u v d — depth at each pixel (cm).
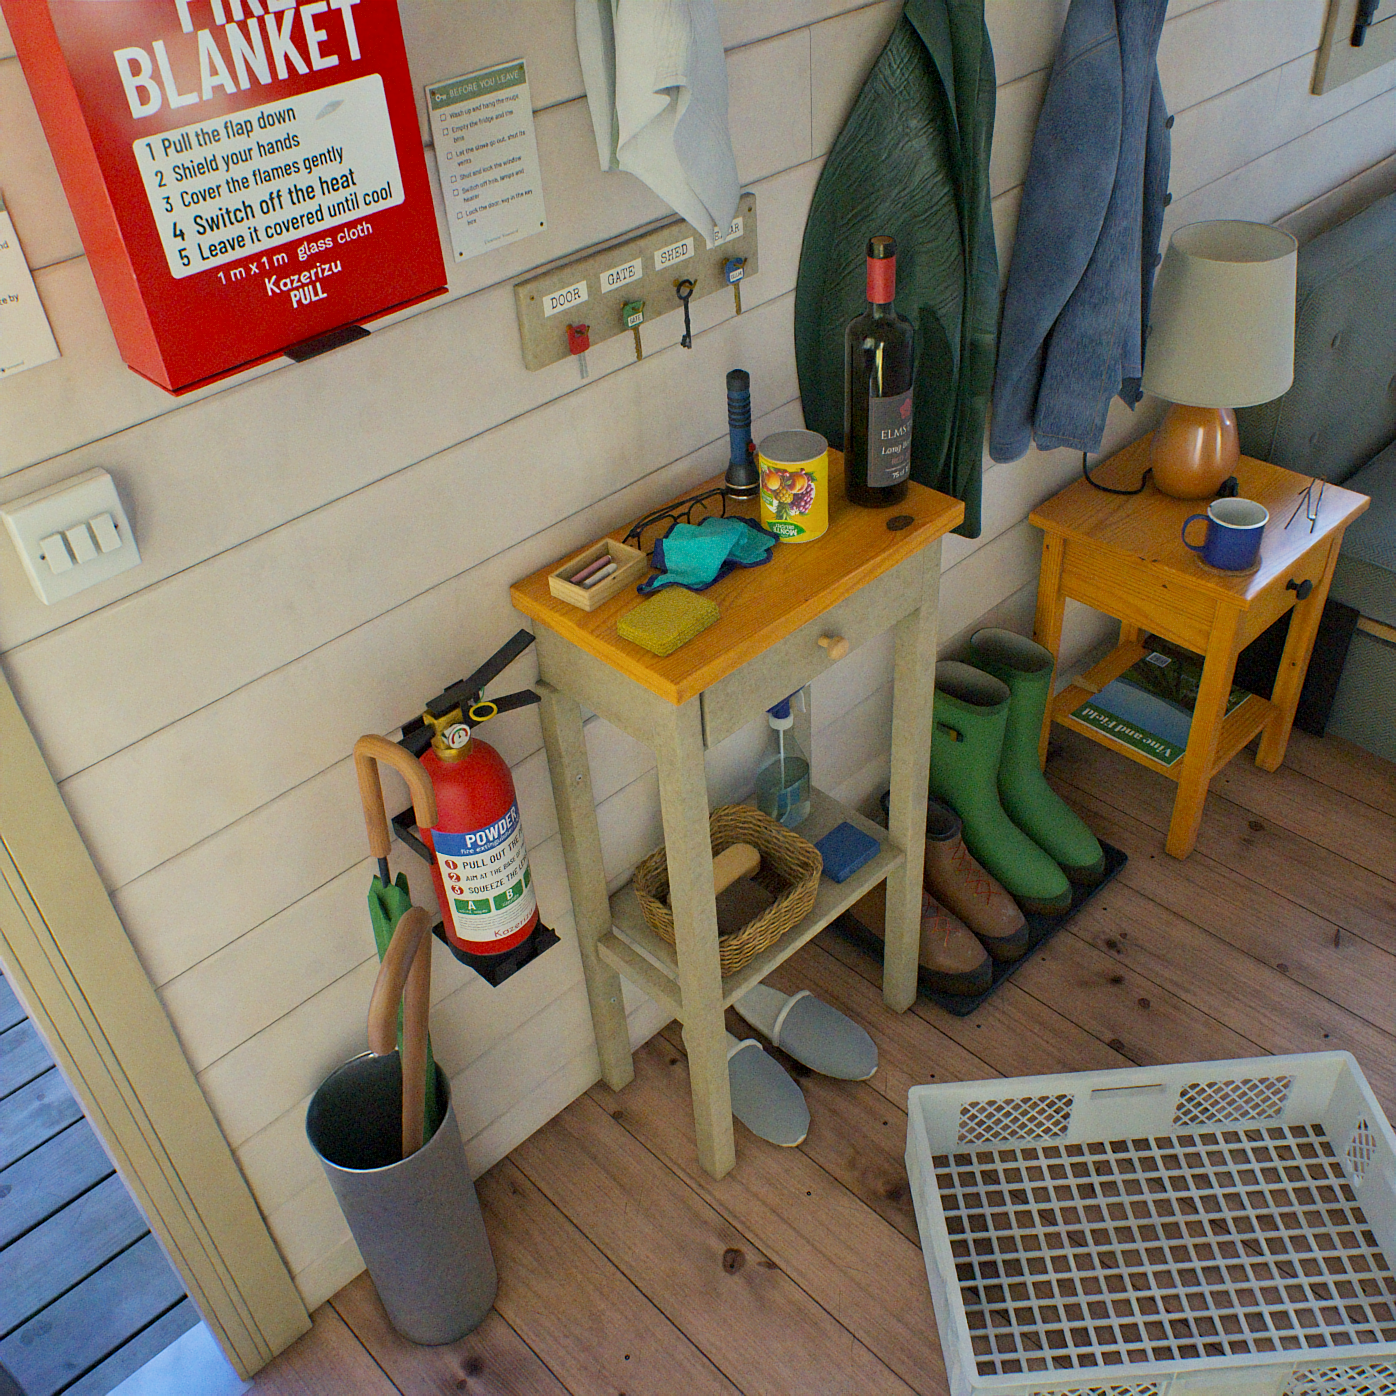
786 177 154.1
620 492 157.0
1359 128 252.9
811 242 160.8
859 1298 177.5
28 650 114.8
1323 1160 187.8
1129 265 179.0
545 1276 182.6
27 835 120.1
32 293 102.9
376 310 114.6
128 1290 184.9
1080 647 262.7
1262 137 228.2
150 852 131.9
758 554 151.4
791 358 167.7
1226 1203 184.6
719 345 157.9
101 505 111.3
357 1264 183.3
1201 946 219.3
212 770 133.0
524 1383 171.7
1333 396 235.4
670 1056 209.2
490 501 143.5
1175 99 204.4
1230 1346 169.8
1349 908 223.6
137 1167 145.7
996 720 212.9
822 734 209.8
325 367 123.2
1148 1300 174.9
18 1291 185.8
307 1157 166.9
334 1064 163.2
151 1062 140.9
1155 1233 182.0
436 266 116.9
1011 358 189.8
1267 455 232.7
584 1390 170.5
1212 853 235.0
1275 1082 186.4
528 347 136.8
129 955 133.3
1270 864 232.2
